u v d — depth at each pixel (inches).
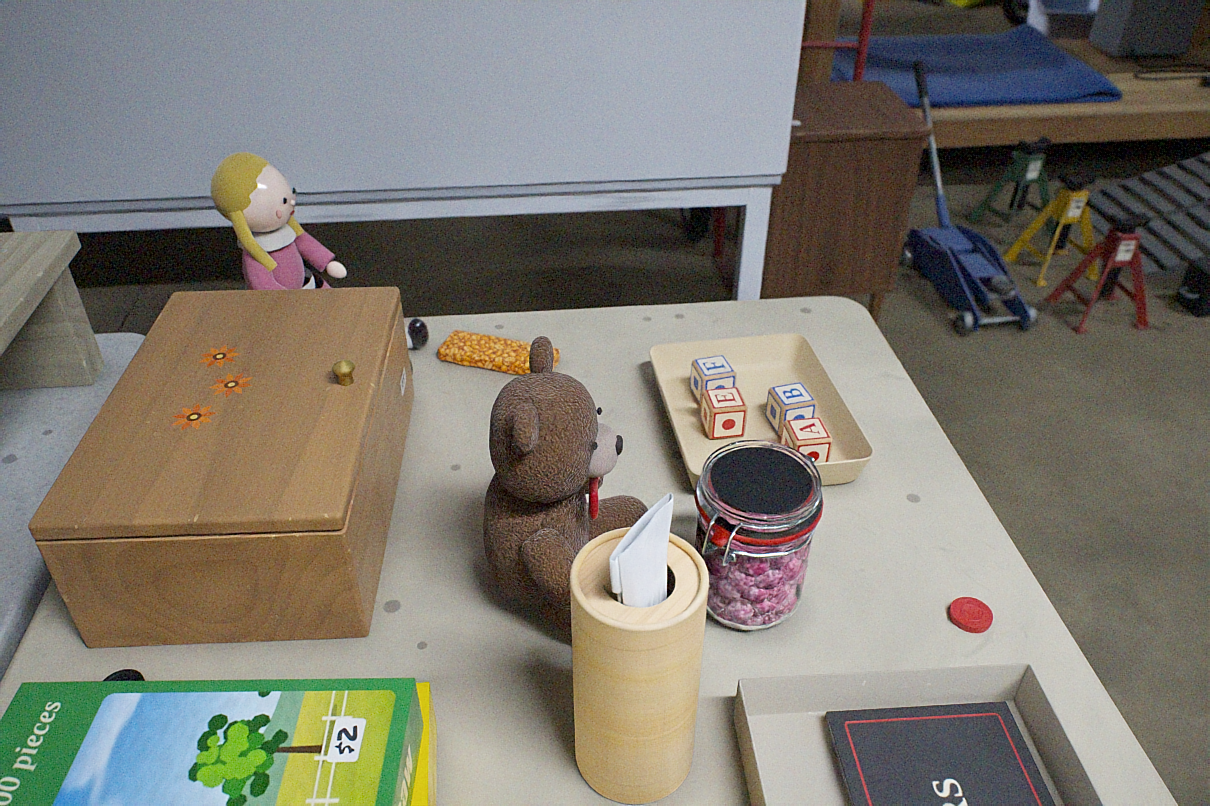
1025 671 24.44
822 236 84.05
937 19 187.28
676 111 53.93
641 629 19.06
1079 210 100.11
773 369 37.60
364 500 26.85
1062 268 105.15
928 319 96.47
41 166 52.30
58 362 36.10
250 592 25.58
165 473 25.39
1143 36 128.61
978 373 88.73
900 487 32.10
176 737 19.91
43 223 54.87
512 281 102.74
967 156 130.98
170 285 102.01
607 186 56.47
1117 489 75.68
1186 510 73.72
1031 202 112.56
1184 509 73.82
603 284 102.22
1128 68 128.19
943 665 26.18
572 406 23.82
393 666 26.14
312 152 53.30
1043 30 144.39
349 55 50.41
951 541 30.04
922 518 30.89
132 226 55.50
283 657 26.39
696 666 20.88
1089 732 24.48
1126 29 127.80
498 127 53.48
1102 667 61.75
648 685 20.12
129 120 51.29
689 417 35.10
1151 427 82.14
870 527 30.55
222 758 19.52
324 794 18.88
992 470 77.55
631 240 110.56
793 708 24.72
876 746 23.49
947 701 24.99
